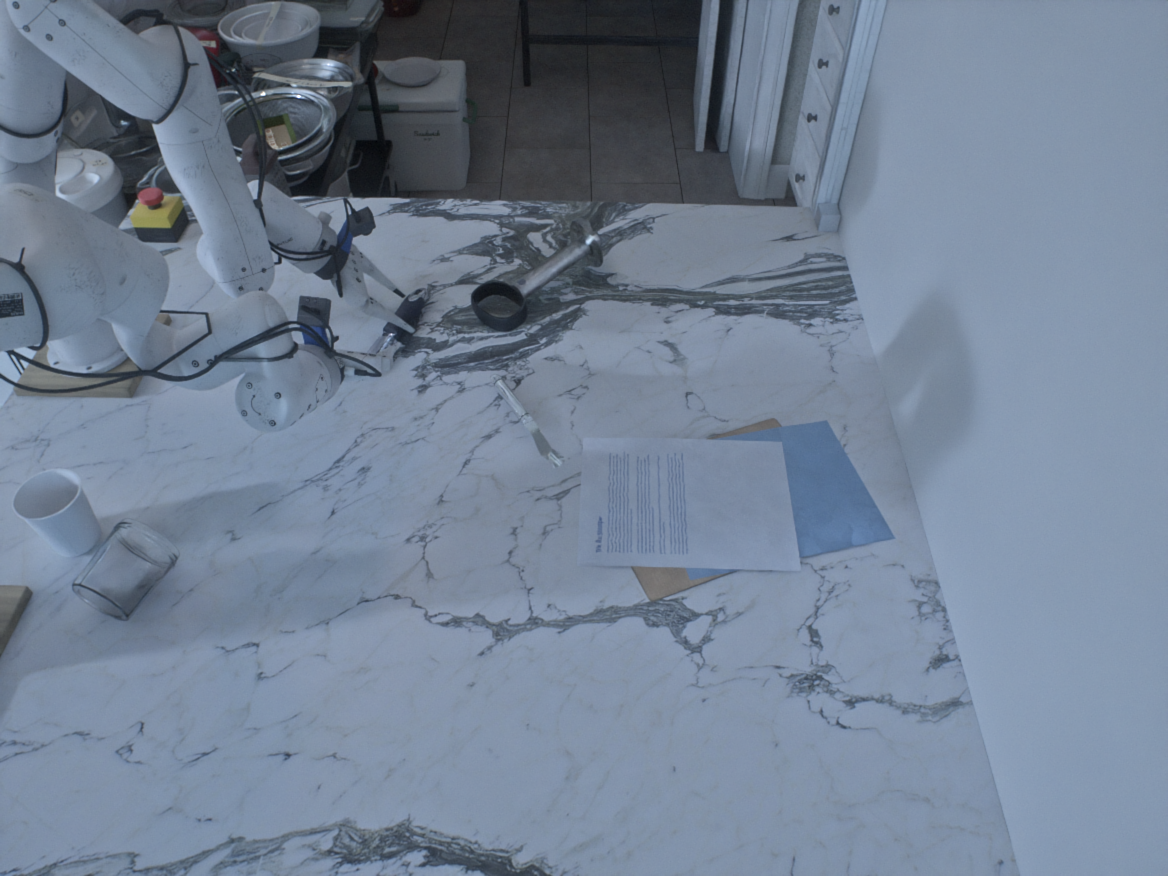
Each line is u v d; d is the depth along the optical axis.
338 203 1.645
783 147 3.115
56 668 1.001
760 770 0.936
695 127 3.523
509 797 0.913
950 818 0.903
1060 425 0.816
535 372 1.344
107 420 1.264
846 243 1.549
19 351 2.140
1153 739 0.664
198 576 1.089
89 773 0.921
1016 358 0.906
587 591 1.084
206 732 0.954
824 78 2.648
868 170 1.427
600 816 0.902
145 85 0.969
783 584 1.094
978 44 1.009
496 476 1.205
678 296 1.472
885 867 0.871
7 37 0.993
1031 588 0.863
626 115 3.657
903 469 1.223
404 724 0.965
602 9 4.388
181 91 0.990
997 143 0.958
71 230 0.737
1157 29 0.676
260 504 1.166
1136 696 0.688
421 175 3.203
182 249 1.543
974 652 0.990
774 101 2.970
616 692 0.995
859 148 1.479
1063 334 0.814
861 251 1.459
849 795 0.919
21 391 1.286
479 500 1.176
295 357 1.000
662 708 0.982
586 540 1.133
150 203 1.512
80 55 0.945
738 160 3.254
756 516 1.159
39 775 0.918
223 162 1.105
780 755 0.947
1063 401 0.812
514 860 0.871
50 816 0.889
